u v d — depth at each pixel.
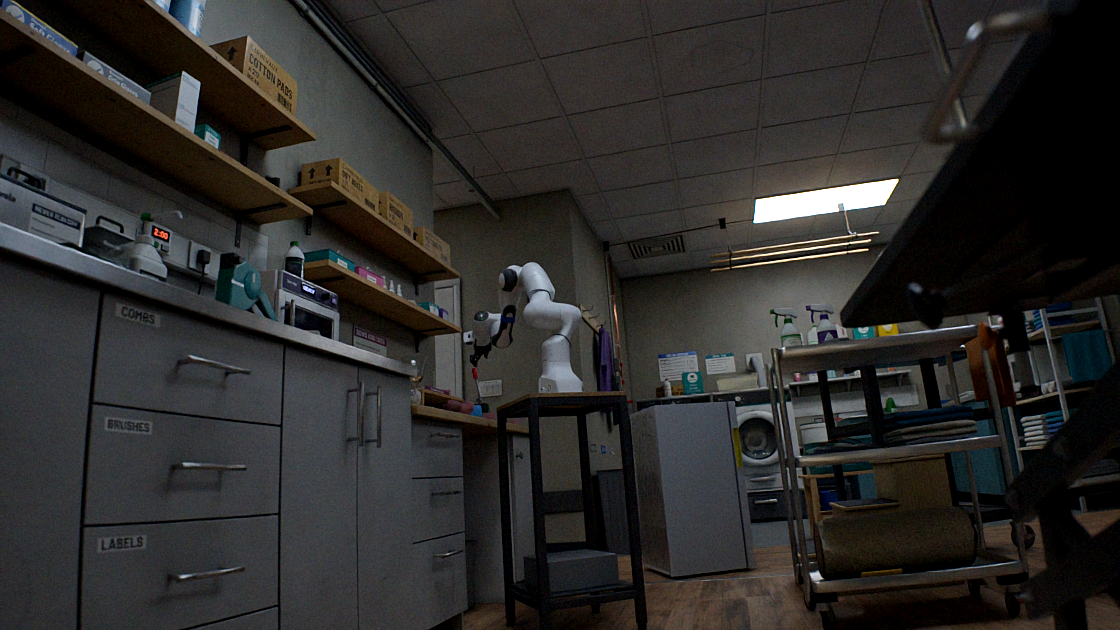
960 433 1.969
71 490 0.923
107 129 1.665
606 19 3.266
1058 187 0.542
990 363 1.958
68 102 1.527
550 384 2.466
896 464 2.505
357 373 1.797
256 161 2.387
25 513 0.842
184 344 1.200
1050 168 0.513
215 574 1.131
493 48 3.427
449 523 2.271
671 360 7.241
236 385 1.326
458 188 5.018
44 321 0.920
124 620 0.970
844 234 6.661
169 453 1.127
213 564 1.185
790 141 4.647
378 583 1.747
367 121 3.294
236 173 1.975
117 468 1.013
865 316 1.027
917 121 4.454
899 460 2.502
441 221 5.334
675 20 3.306
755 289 7.225
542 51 3.481
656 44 3.487
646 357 7.320
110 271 1.030
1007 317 1.076
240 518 1.278
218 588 1.186
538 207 5.158
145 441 1.078
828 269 7.092
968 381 6.468
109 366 1.028
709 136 4.502
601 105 4.032
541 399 2.294
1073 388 4.086
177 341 1.184
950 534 1.943
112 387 1.028
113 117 1.616
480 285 5.106
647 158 4.755
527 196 5.206
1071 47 0.349
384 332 3.186
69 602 0.882
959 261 0.762
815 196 5.612
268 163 2.458
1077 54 0.356
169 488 1.114
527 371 4.838
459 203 5.285
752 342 7.089
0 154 1.398
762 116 4.275
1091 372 3.932
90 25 1.683
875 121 4.429
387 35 3.260
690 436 3.407
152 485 1.078
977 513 2.155
